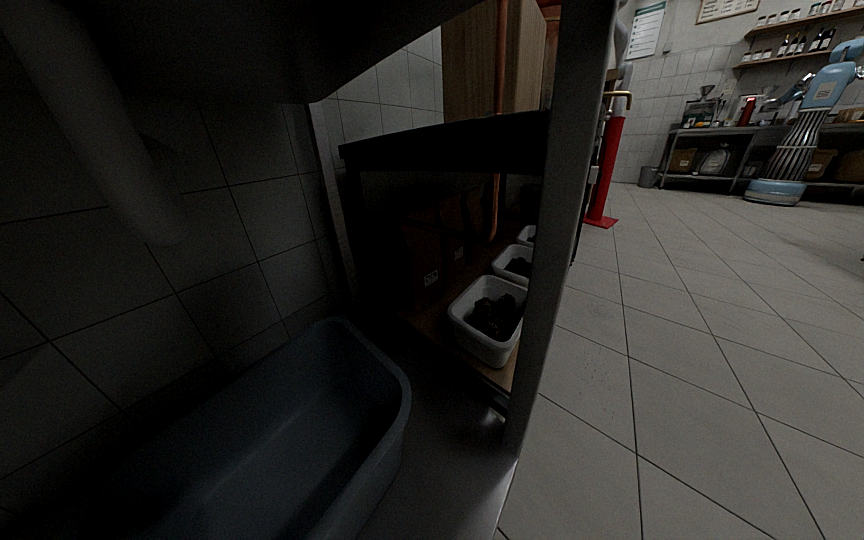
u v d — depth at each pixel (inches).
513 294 24.04
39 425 9.86
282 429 14.14
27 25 3.60
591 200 74.44
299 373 15.03
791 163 78.78
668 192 116.88
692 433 18.48
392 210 29.85
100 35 4.96
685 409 20.36
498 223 54.11
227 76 8.64
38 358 9.58
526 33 13.87
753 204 87.71
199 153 13.48
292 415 14.81
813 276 37.54
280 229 18.83
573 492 16.27
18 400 9.23
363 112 23.09
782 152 81.10
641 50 122.88
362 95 22.53
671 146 127.65
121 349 12.06
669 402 21.19
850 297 31.31
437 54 30.21
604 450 18.44
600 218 74.41
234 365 17.66
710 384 22.19
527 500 16.21
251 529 9.86
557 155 6.13
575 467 17.67
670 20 110.67
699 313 32.02
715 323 29.84
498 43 9.98
